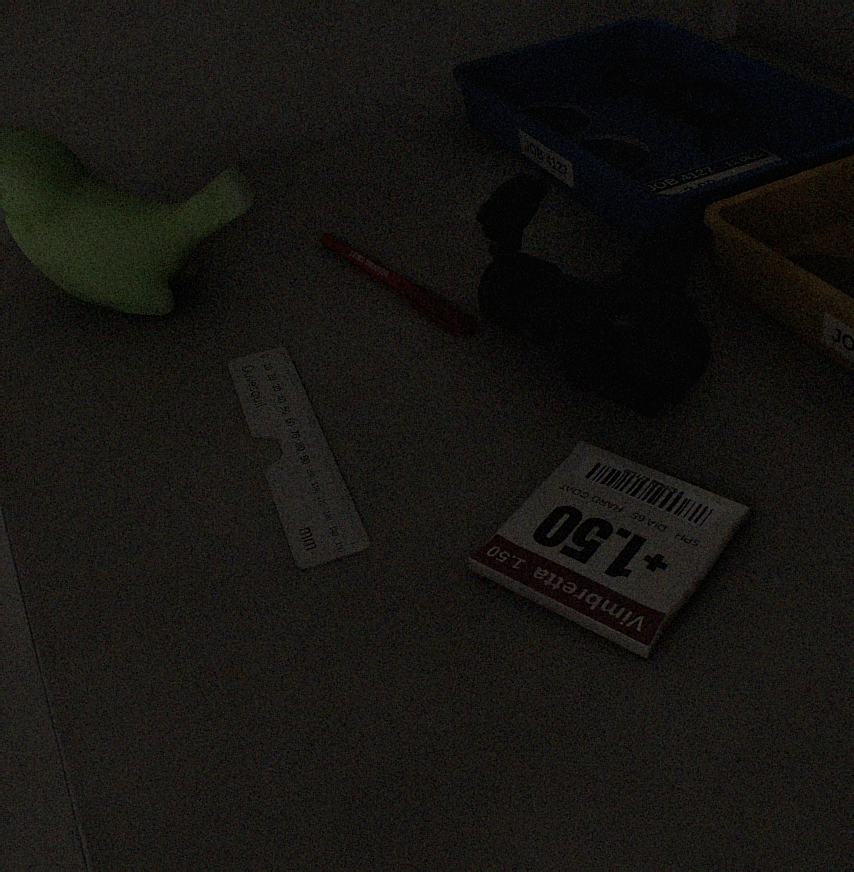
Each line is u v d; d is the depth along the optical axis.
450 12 0.761
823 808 0.314
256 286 0.584
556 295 0.473
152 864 0.318
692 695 0.349
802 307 0.482
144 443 0.482
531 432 0.463
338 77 0.750
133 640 0.389
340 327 0.544
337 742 0.347
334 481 0.447
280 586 0.404
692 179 0.628
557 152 0.618
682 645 0.365
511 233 0.499
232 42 0.701
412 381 0.501
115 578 0.415
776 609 0.374
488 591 0.393
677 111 0.666
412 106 0.791
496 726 0.346
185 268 0.577
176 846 0.322
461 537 0.416
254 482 0.453
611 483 0.422
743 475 0.430
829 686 0.347
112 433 0.490
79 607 0.405
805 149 0.643
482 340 0.523
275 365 0.519
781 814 0.313
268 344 0.537
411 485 0.443
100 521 0.442
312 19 0.717
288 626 0.388
